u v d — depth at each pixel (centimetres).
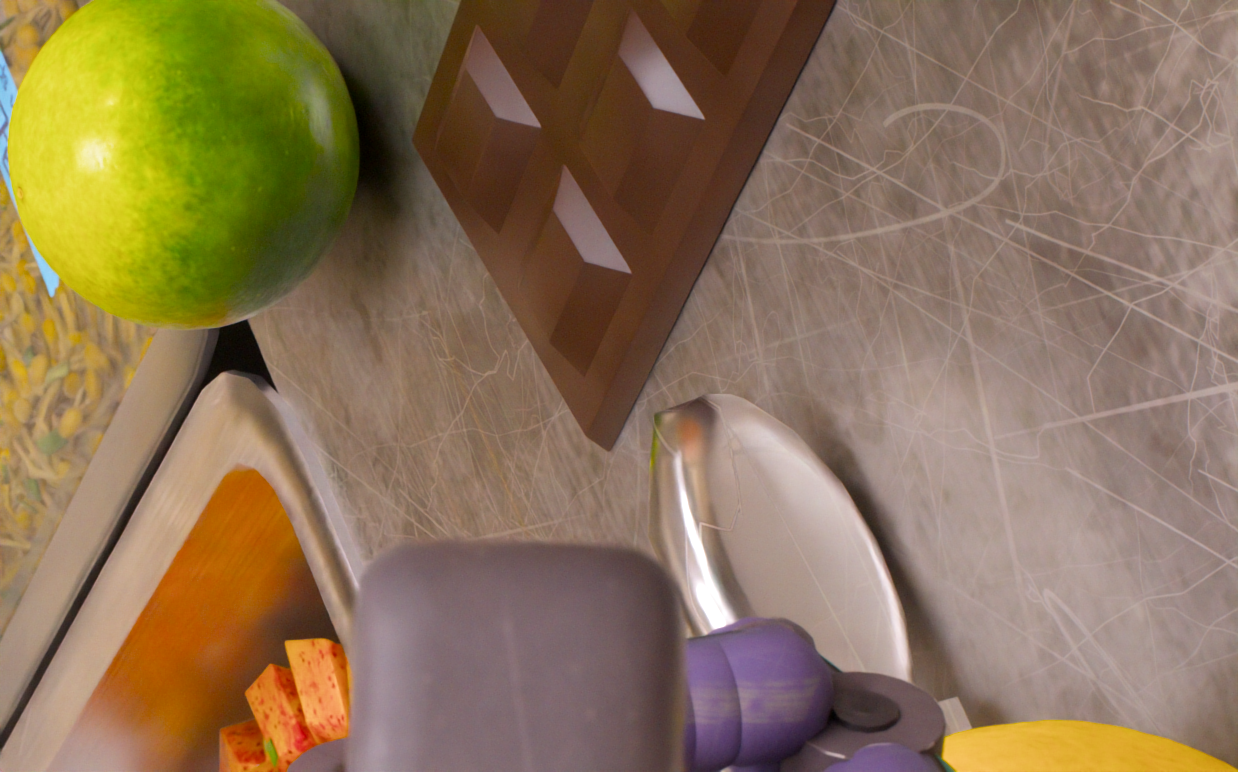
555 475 43.1
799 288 36.3
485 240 42.6
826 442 36.5
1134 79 29.9
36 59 45.3
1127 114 30.2
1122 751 27.3
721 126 36.3
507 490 44.6
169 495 56.9
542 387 42.9
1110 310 31.1
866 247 34.8
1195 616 31.0
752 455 35.5
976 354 33.4
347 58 46.1
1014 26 31.4
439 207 44.4
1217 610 30.7
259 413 51.9
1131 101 30.1
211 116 43.1
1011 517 33.5
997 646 34.3
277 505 56.5
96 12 44.4
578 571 11.7
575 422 42.2
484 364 44.3
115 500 59.7
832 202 35.2
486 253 42.6
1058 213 31.5
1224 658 30.8
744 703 21.3
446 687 11.7
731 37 35.5
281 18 44.5
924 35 32.9
